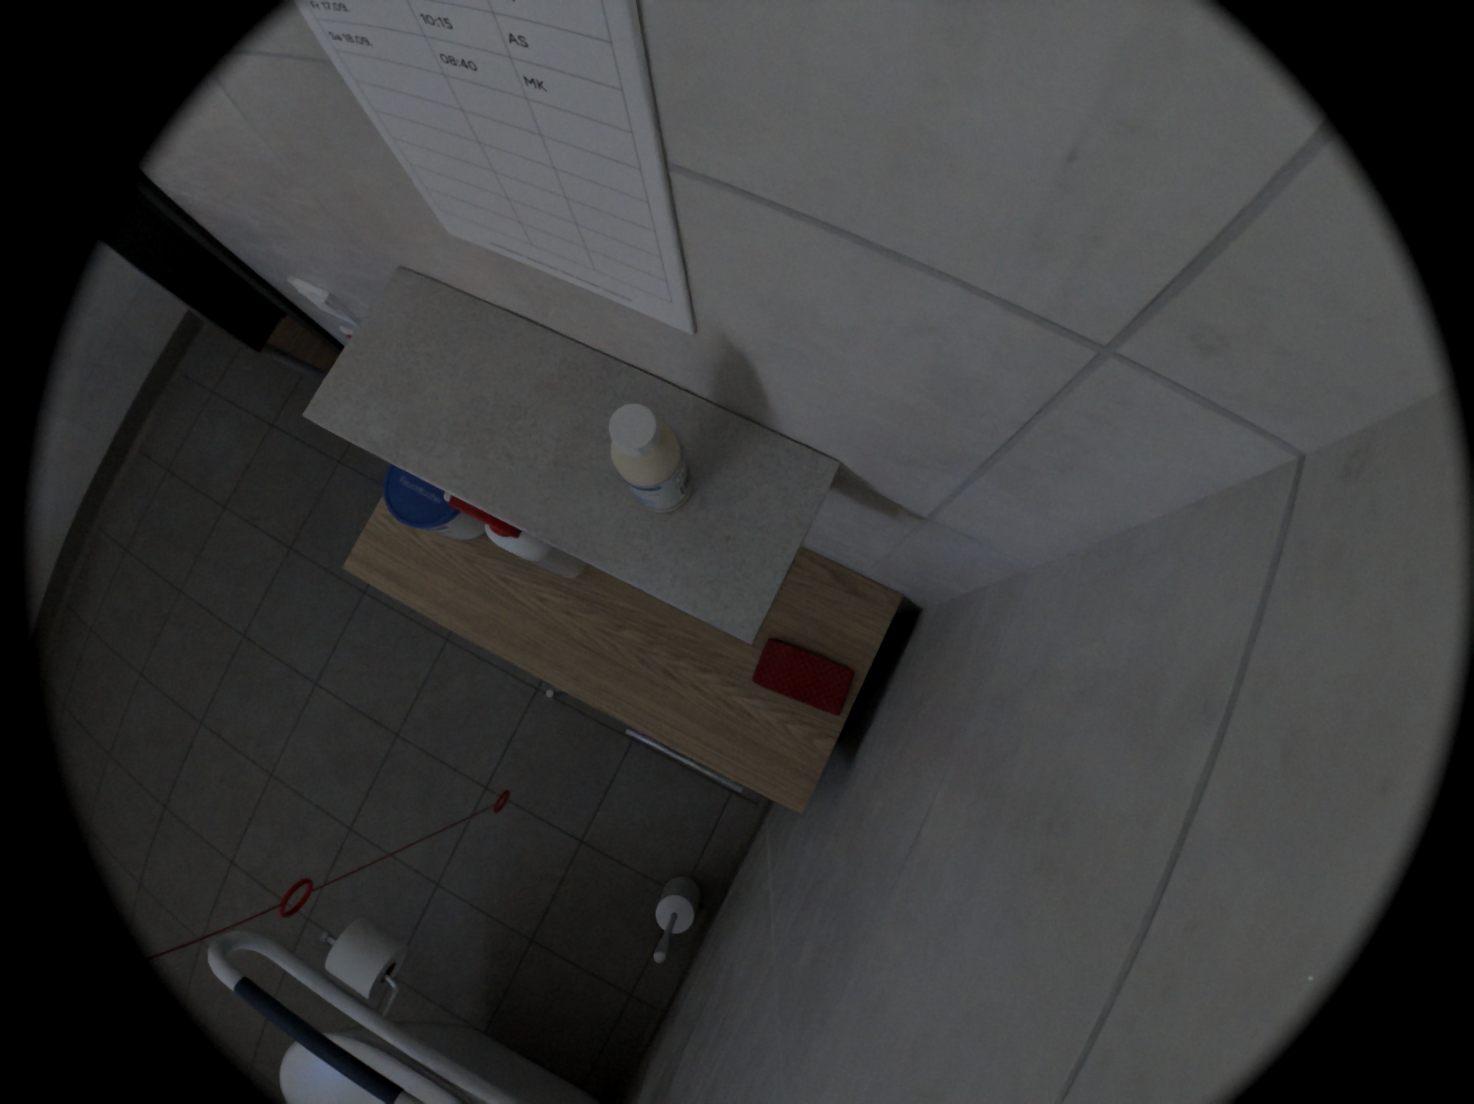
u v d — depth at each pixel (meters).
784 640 0.876
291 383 1.898
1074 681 0.375
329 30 0.265
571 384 0.541
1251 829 0.193
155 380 1.844
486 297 0.551
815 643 0.875
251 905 1.612
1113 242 0.208
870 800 0.701
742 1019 0.749
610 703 0.865
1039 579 0.516
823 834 0.847
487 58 0.251
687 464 0.527
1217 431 0.269
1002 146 0.195
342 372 0.549
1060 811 0.320
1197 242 0.189
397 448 0.534
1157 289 0.216
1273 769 0.196
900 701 0.788
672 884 1.568
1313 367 0.207
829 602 0.885
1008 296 0.260
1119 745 0.297
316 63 0.304
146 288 1.668
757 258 0.319
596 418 0.535
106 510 1.834
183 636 1.756
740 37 0.199
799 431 0.508
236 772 1.681
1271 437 0.253
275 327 1.937
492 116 0.291
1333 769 0.171
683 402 0.537
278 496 1.830
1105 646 0.358
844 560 0.859
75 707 1.717
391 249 0.540
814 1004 0.532
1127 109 0.161
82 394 1.598
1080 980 0.237
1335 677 0.187
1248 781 0.205
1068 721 0.359
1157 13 0.131
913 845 0.505
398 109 0.315
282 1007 0.879
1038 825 0.335
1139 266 0.211
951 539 0.578
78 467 1.682
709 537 0.515
